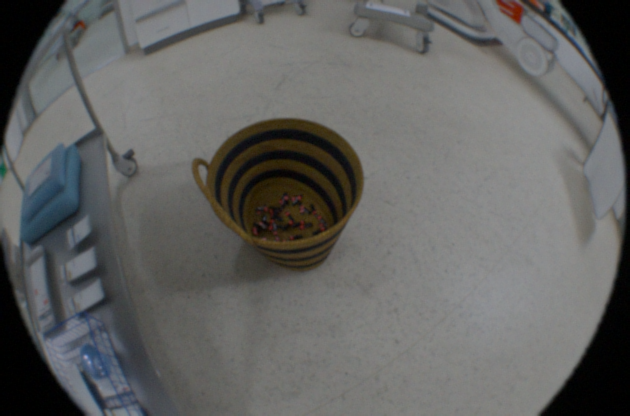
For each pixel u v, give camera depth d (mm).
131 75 1724
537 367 672
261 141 971
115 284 598
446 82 1671
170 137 1315
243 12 2252
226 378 740
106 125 1398
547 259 962
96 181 785
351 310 888
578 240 1004
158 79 1646
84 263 590
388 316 874
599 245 965
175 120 1388
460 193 1160
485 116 1496
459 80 1710
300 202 1088
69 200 662
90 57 2161
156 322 823
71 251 632
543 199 1156
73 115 1507
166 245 993
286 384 743
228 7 1966
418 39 1819
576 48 1050
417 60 1812
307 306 894
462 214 1099
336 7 2406
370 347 816
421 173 1214
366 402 707
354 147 1286
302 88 1534
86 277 595
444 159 1268
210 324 841
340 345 821
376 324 860
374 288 930
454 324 845
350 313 882
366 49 1849
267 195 1120
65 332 439
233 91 1520
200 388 709
